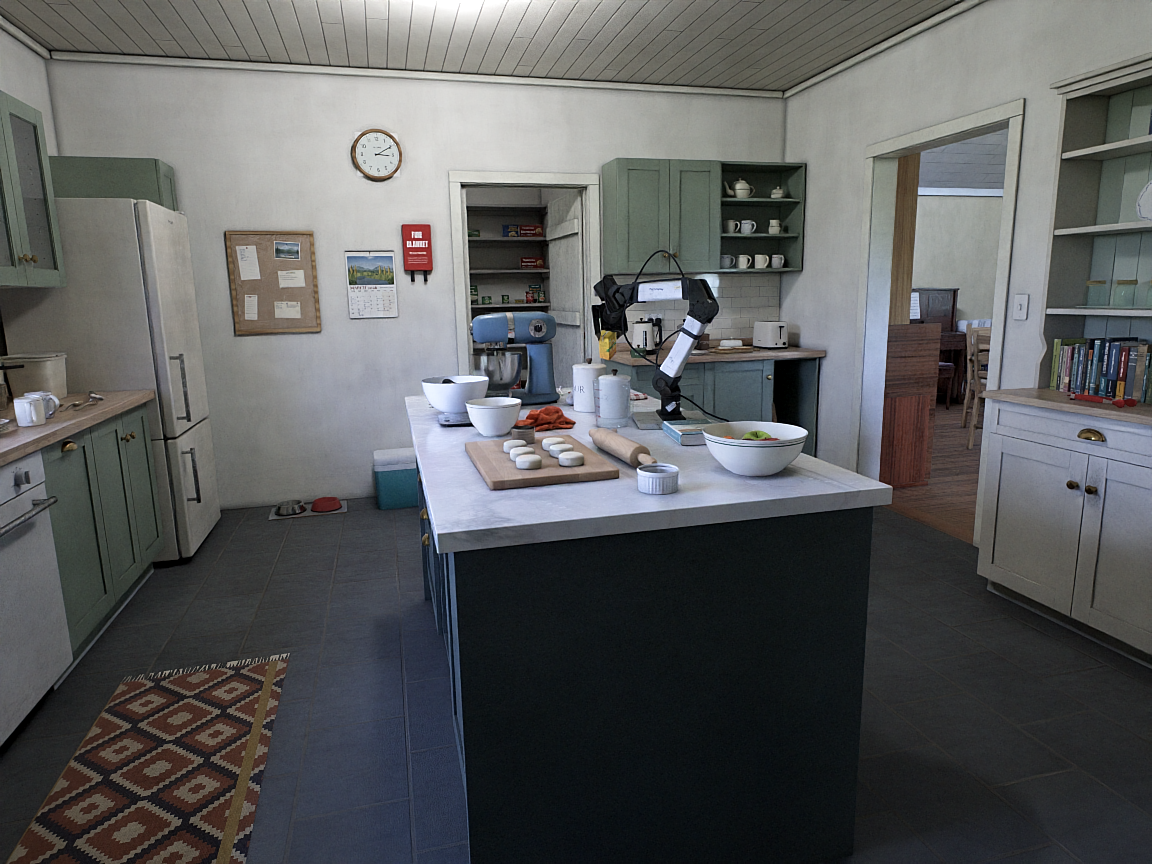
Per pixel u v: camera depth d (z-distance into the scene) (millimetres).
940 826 1787
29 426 2490
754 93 4999
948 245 8382
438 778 2003
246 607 3141
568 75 4594
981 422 6994
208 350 4427
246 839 1788
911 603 3044
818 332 4915
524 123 4676
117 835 1809
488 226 6526
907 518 4157
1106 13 2870
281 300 4471
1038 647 2655
